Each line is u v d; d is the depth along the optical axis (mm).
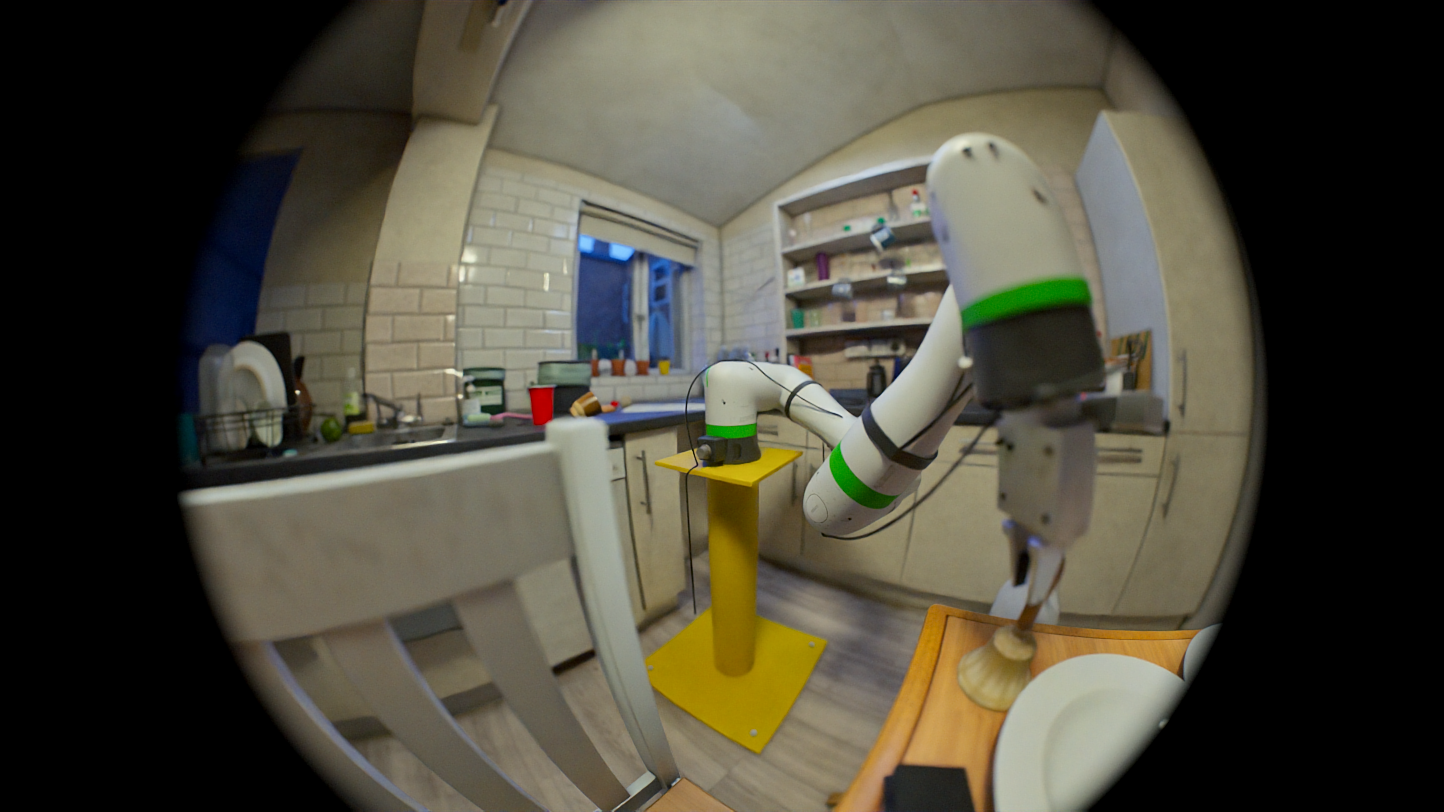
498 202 1037
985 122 834
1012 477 156
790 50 795
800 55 821
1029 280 107
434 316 760
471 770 78
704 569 1488
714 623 800
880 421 342
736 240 2119
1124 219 358
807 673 765
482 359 1093
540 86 742
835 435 640
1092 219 575
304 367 475
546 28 487
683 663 843
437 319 768
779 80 973
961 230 139
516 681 139
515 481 164
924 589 926
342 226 509
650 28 625
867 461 353
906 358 1256
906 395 314
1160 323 302
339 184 431
